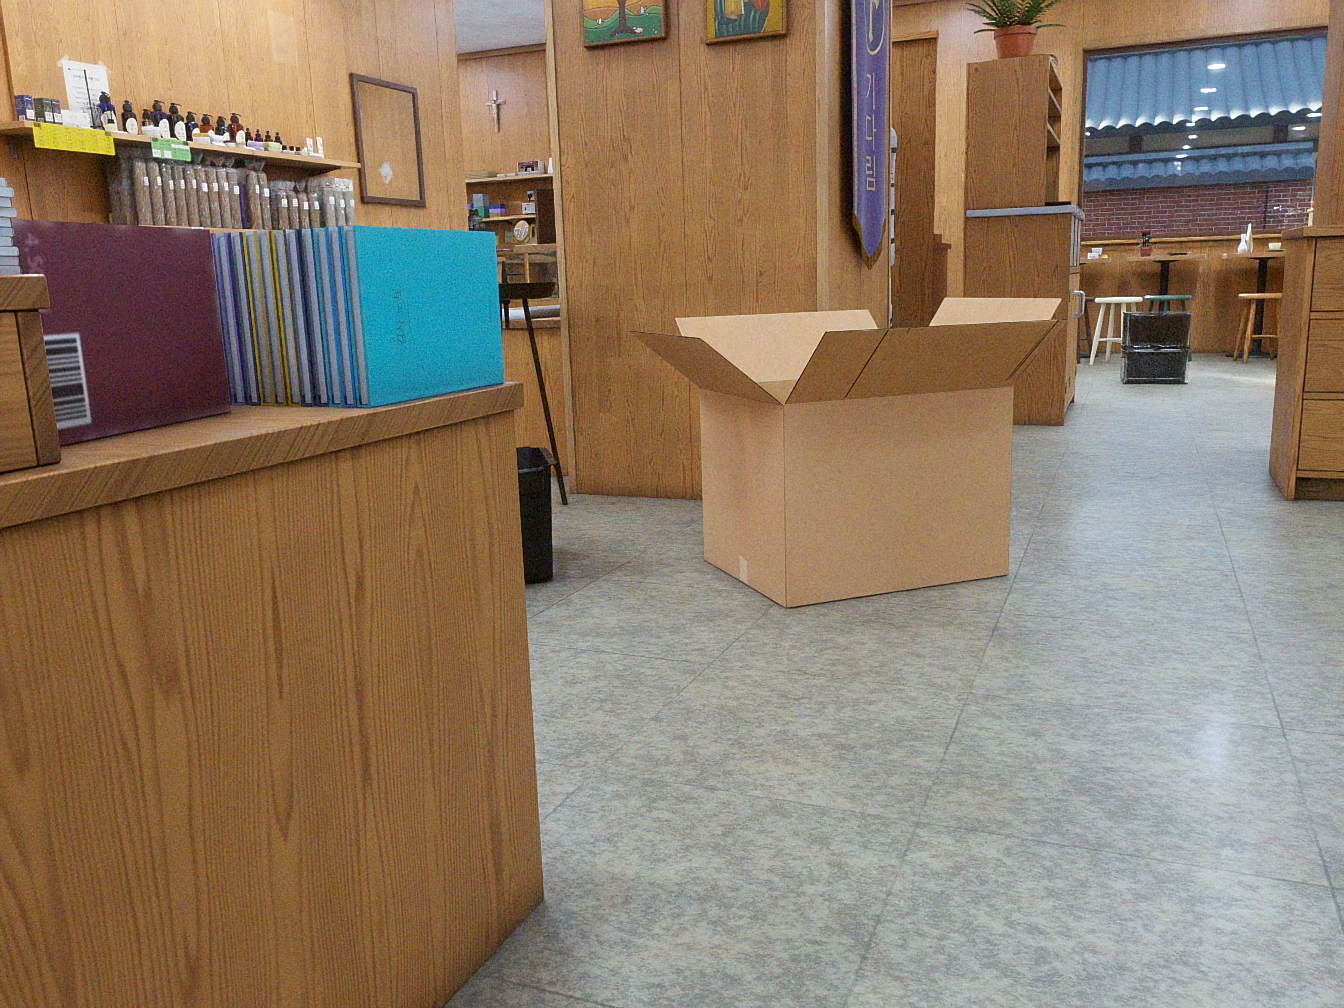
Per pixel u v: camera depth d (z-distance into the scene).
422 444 0.965
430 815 1.004
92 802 0.671
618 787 1.479
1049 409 4.693
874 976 1.066
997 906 1.176
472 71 9.992
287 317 0.928
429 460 0.976
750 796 1.442
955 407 2.309
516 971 1.091
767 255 3.131
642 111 3.189
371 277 0.898
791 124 3.031
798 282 3.112
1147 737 1.583
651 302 3.296
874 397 2.233
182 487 0.723
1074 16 8.039
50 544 0.636
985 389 2.329
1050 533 2.808
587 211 3.318
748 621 2.171
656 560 2.664
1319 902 1.165
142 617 0.698
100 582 0.668
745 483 2.374
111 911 0.687
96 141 4.383
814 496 2.223
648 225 3.251
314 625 0.847
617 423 3.421
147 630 0.702
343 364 0.912
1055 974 1.060
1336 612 2.112
